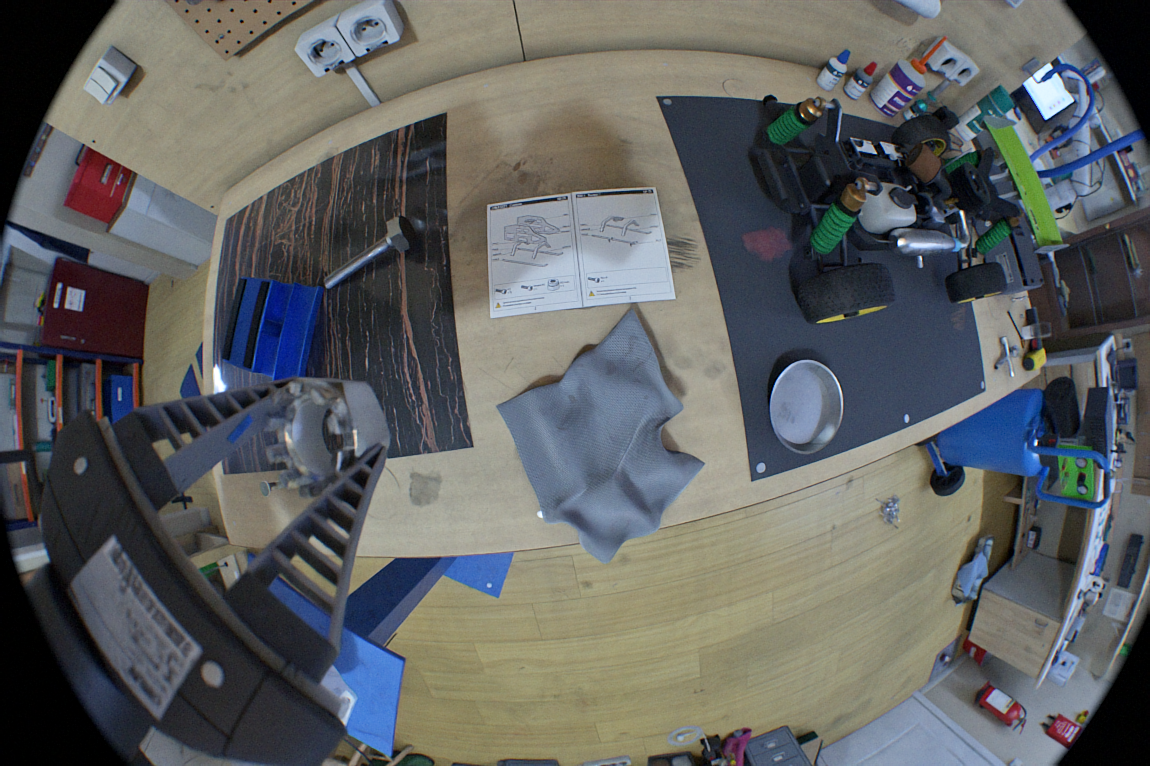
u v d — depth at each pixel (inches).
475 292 15.60
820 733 44.63
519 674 46.53
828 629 46.70
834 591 47.21
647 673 46.56
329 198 15.92
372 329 15.46
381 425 5.16
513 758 44.91
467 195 15.89
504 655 46.76
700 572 47.68
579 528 13.92
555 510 13.97
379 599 23.70
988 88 11.22
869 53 13.98
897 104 14.72
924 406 15.23
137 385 46.35
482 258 15.69
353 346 15.41
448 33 13.12
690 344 15.47
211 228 46.48
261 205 15.99
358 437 4.47
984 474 48.09
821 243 11.52
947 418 15.26
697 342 15.48
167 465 2.22
